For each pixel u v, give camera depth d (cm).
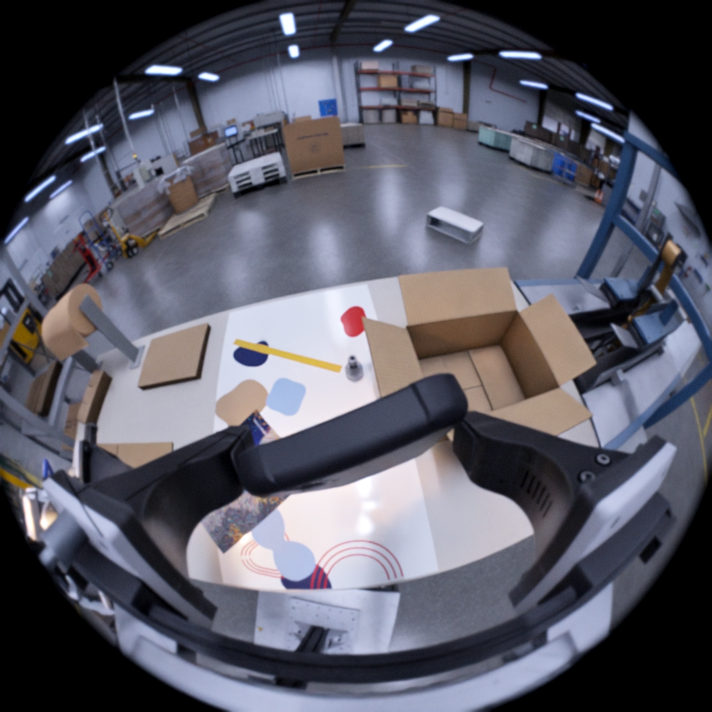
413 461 48.1
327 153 347.7
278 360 64.0
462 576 83.2
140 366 68.0
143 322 201.3
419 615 73.8
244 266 223.6
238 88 720.4
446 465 46.9
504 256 205.9
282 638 42.8
